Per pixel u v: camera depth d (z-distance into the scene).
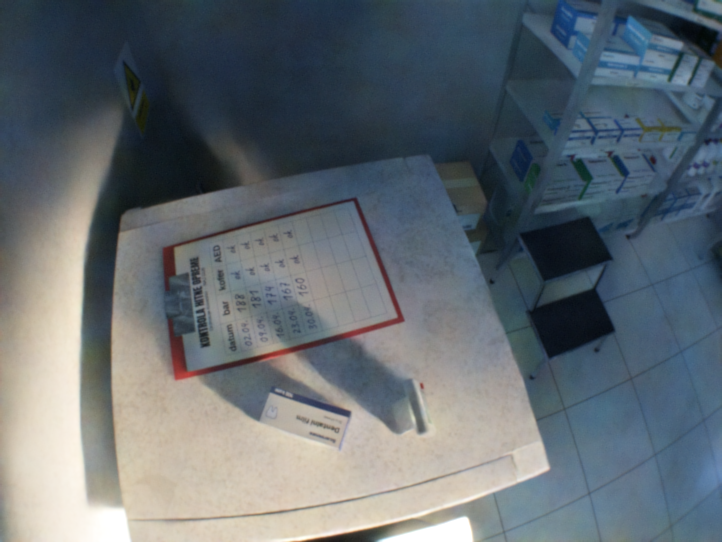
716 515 1.268
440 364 0.552
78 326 0.581
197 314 0.588
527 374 1.830
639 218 2.155
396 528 1.038
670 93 1.603
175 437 0.497
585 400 1.741
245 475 0.475
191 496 0.456
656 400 1.697
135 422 0.505
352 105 1.623
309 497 0.462
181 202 0.703
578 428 1.672
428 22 1.346
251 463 0.484
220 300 0.599
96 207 0.723
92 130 0.724
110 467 0.549
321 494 0.464
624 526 1.376
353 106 1.628
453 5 1.293
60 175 0.583
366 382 0.541
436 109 1.725
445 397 0.528
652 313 1.957
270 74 1.413
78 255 0.624
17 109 0.441
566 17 1.118
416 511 0.450
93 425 0.544
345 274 0.620
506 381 0.535
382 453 0.492
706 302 1.970
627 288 2.046
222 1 1.116
